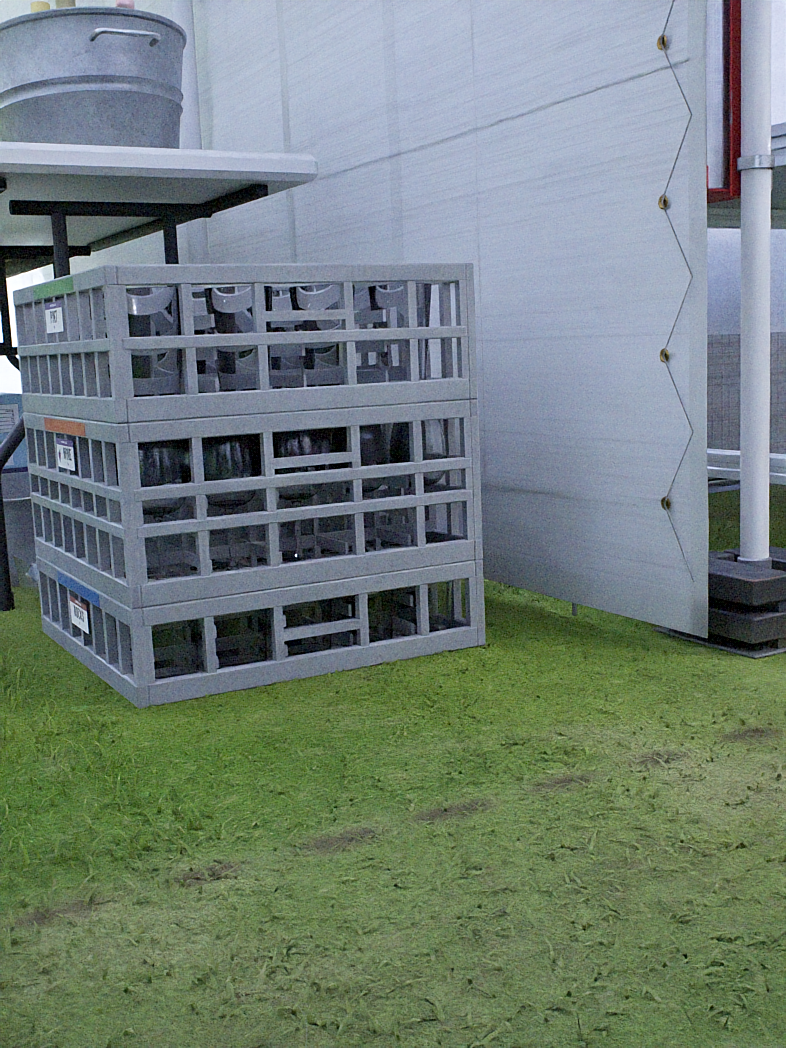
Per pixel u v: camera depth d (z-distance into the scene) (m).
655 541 1.659
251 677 1.527
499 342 1.937
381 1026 0.759
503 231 1.891
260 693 1.504
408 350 1.590
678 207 1.547
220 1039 0.752
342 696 1.478
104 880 0.987
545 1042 0.734
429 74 2.032
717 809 1.080
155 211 2.116
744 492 1.660
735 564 1.658
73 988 0.811
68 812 1.106
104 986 0.821
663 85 1.544
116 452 1.422
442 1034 0.747
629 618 1.817
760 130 1.577
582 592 1.811
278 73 2.545
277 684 1.529
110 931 0.899
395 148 2.150
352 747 1.289
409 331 1.581
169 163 1.928
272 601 1.530
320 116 2.392
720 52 1.605
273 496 1.515
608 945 0.845
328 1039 0.747
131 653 1.559
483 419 1.998
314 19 2.372
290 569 1.537
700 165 1.502
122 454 1.414
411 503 1.612
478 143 1.925
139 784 1.205
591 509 1.768
